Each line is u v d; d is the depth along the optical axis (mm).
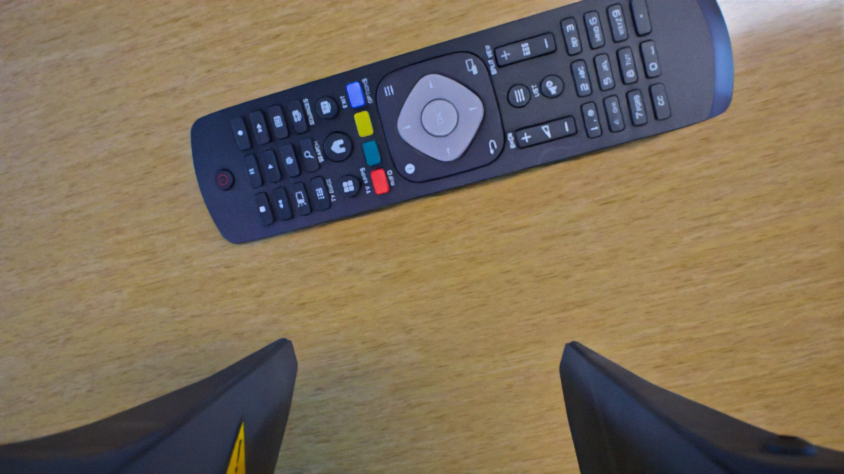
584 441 126
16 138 258
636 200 232
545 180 234
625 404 102
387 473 261
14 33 250
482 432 253
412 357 252
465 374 250
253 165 223
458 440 255
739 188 227
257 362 119
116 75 248
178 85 246
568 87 207
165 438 79
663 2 199
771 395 237
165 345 264
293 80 240
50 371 273
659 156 228
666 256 234
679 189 229
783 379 235
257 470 119
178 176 252
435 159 216
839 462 62
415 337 250
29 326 271
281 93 219
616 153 230
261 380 119
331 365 256
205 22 240
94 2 244
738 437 78
